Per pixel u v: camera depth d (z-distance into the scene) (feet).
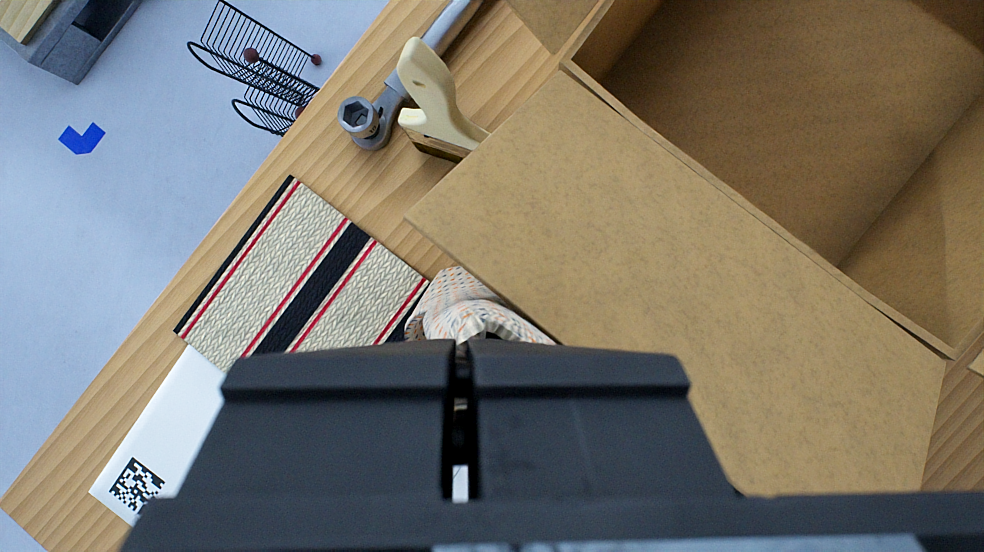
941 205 1.084
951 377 1.275
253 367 0.193
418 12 1.395
